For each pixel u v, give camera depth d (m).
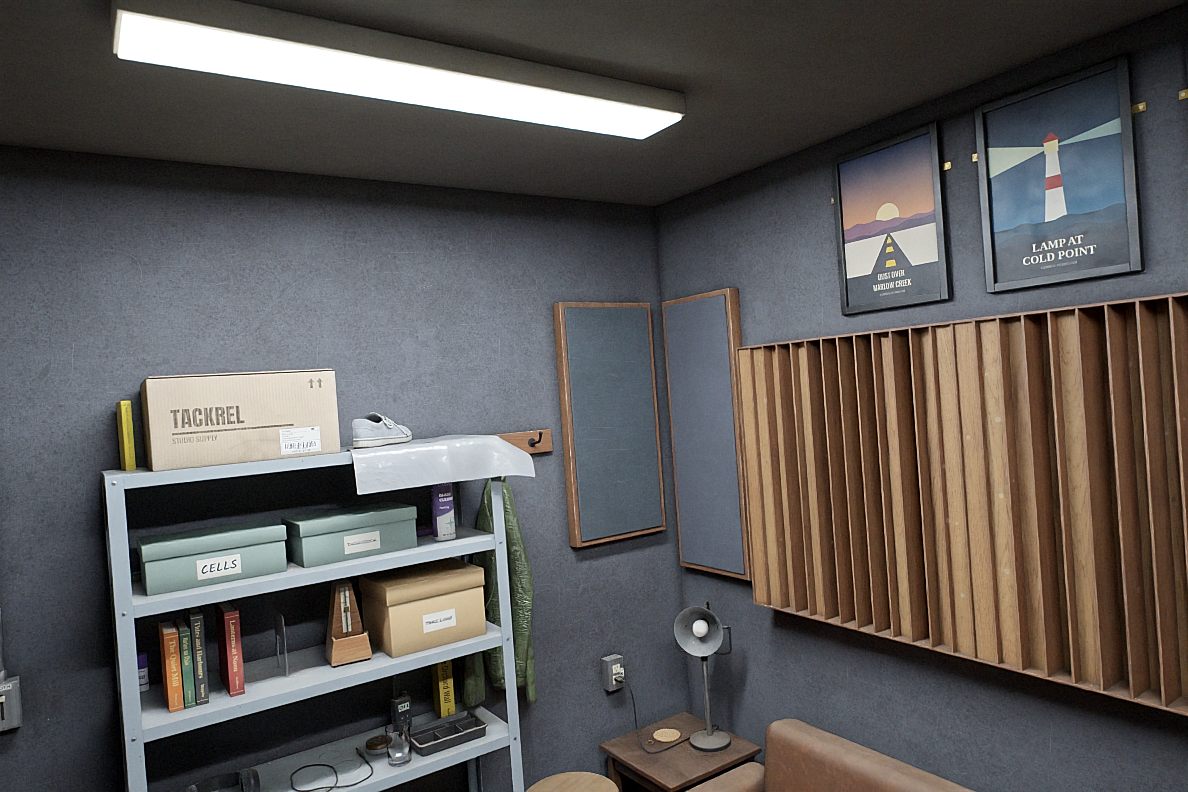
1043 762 1.989
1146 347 1.652
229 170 2.254
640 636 3.028
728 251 2.810
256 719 2.245
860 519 2.315
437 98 1.692
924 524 2.091
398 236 2.534
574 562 2.870
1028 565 1.905
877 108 2.162
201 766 2.162
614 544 2.974
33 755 1.952
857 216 2.337
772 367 2.555
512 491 2.736
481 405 2.680
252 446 1.953
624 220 3.054
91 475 2.041
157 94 1.727
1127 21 1.713
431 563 2.442
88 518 2.034
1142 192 1.726
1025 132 1.918
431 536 2.415
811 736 2.372
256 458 1.958
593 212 2.972
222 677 2.053
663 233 3.107
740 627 2.885
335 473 2.394
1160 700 1.679
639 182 2.758
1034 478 1.840
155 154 2.112
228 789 2.094
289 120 1.937
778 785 2.419
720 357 2.800
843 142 2.371
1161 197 1.697
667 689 3.094
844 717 2.510
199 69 1.469
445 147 2.228
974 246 2.052
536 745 2.755
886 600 2.275
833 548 2.423
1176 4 1.646
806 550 2.441
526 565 2.575
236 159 2.201
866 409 2.254
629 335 2.978
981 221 2.032
